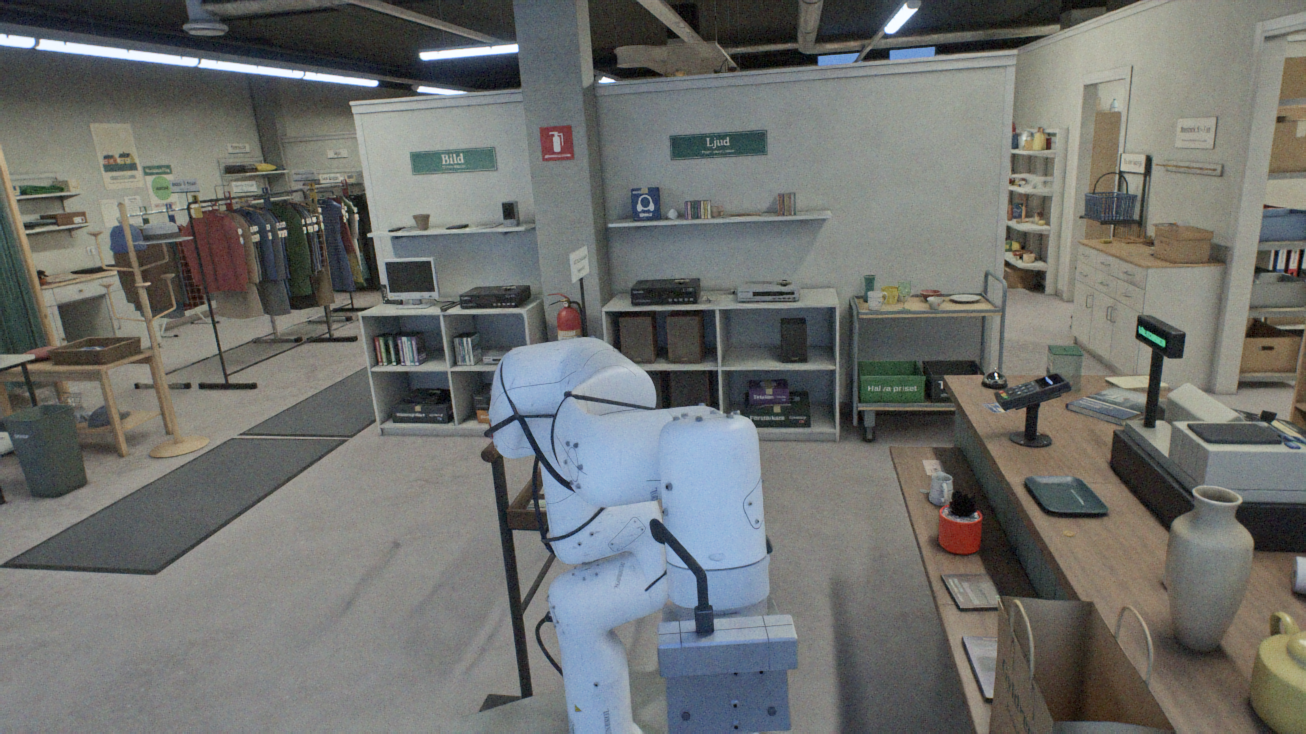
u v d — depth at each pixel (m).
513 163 4.778
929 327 4.593
